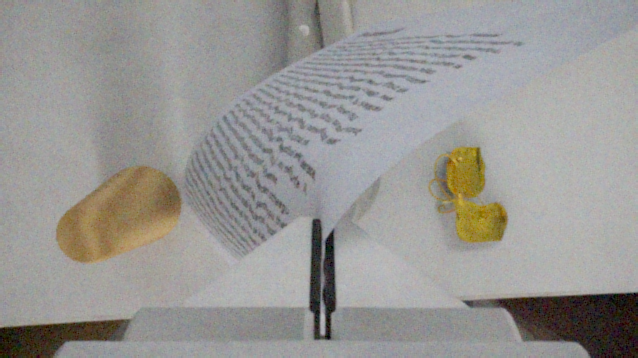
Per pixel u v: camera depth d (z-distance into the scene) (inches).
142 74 13.04
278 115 8.17
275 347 2.58
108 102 13.02
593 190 14.63
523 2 7.38
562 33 5.30
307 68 10.72
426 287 3.78
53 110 12.90
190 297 3.65
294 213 5.62
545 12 6.31
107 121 13.06
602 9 5.56
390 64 7.01
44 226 13.14
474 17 7.77
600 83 14.35
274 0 13.20
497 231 14.14
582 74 14.27
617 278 14.97
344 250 4.23
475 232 14.12
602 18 5.28
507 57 5.24
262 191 6.65
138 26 12.92
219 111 13.33
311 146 5.79
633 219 14.84
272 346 2.59
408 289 3.75
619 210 14.77
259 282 3.81
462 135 14.08
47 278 13.28
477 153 13.88
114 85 12.99
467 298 14.58
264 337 3.17
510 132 14.21
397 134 4.67
